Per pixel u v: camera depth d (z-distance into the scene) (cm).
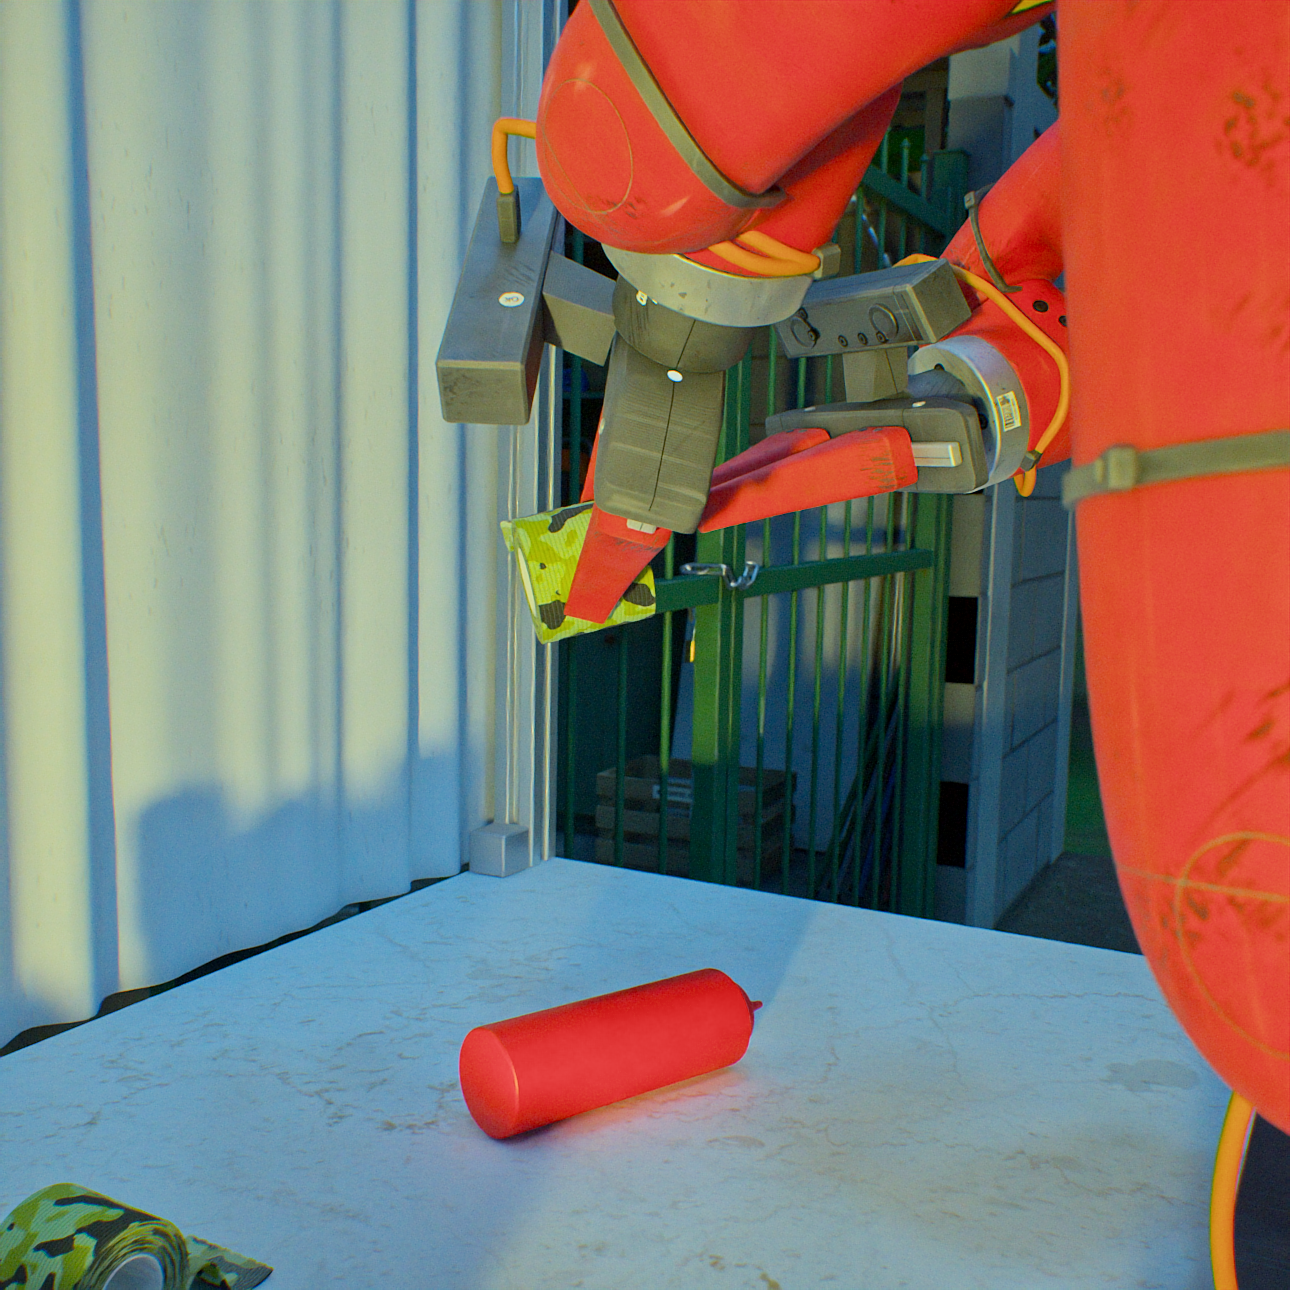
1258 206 18.1
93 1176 66.6
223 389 93.5
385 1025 85.6
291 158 96.7
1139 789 20.6
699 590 194.3
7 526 80.1
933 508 300.9
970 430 62.2
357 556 107.0
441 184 111.3
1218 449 18.5
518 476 119.1
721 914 109.1
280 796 100.6
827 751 418.7
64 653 82.7
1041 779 388.6
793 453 69.4
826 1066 81.0
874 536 421.1
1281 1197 61.6
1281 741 18.3
